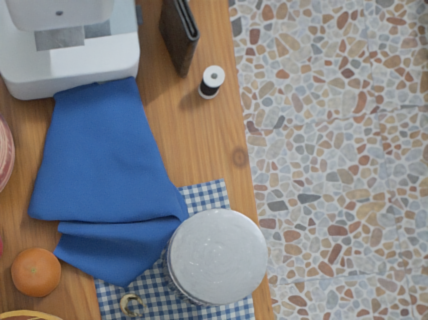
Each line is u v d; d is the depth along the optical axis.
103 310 0.773
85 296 0.776
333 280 1.527
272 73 1.577
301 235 1.538
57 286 0.777
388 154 1.556
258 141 1.561
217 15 0.810
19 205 0.787
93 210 0.758
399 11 1.589
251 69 1.578
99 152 0.770
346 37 1.584
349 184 1.549
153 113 0.798
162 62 0.804
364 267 1.530
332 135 1.561
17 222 0.785
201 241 0.658
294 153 1.557
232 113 0.798
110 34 0.737
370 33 1.585
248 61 1.580
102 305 0.774
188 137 0.795
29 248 0.750
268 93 1.572
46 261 0.731
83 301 0.775
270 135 1.562
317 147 1.559
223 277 0.654
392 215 1.542
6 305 0.775
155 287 0.776
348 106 1.568
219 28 0.808
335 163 1.555
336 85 1.573
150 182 0.769
